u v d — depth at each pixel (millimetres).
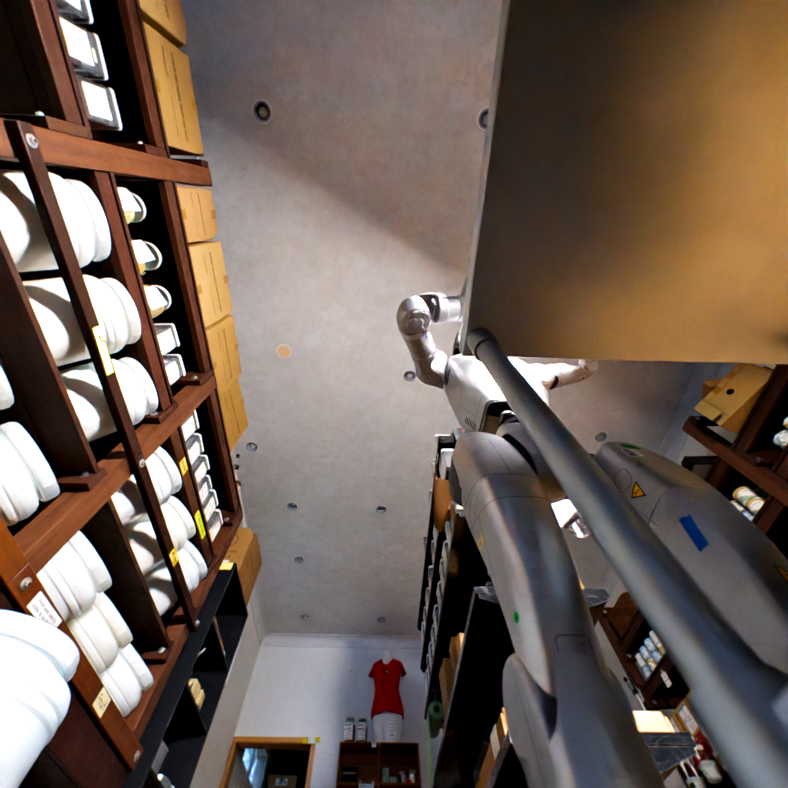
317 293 2952
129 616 1664
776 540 2342
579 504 300
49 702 680
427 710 2284
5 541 942
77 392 1292
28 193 1065
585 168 564
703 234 607
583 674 284
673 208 589
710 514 414
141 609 1640
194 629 1946
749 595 354
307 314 3030
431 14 2198
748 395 2288
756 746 156
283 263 2847
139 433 1587
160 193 1679
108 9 1449
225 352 2365
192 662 2003
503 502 406
